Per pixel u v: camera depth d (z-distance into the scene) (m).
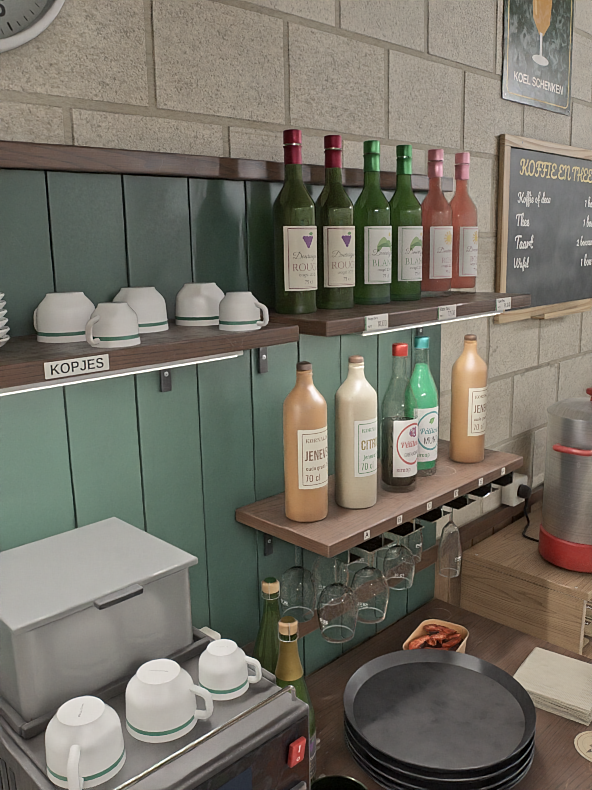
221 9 1.186
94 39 1.038
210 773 0.724
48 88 1.000
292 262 1.182
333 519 1.278
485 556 1.907
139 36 1.089
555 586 1.751
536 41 1.906
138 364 0.866
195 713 0.792
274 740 0.782
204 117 1.196
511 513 2.142
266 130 1.294
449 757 1.198
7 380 0.753
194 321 1.068
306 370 1.232
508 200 1.884
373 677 1.429
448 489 1.417
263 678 0.876
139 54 1.093
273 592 1.320
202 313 1.067
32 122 0.991
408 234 1.384
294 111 1.335
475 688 1.384
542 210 2.041
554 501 1.802
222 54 1.200
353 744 1.285
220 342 0.951
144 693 0.765
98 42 1.043
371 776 1.235
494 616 1.896
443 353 1.797
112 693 0.841
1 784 0.792
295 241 1.174
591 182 2.246
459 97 1.698
